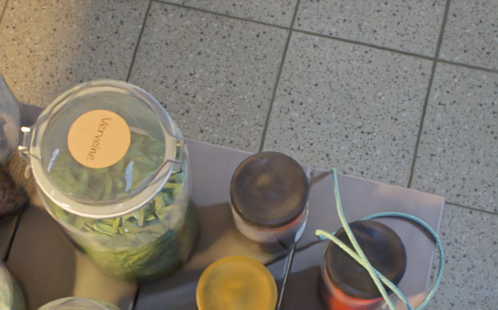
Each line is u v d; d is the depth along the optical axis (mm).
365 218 899
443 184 1706
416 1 1802
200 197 915
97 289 895
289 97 1760
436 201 905
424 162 1718
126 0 1824
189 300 889
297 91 1763
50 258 904
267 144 1738
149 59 1790
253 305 769
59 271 900
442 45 1777
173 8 1816
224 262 778
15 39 1811
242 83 1771
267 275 774
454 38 1780
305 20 1800
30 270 902
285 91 1764
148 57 1791
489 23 1785
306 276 891
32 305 893
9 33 1815
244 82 1771
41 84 1785
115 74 1785
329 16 1800
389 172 1716
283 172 797
